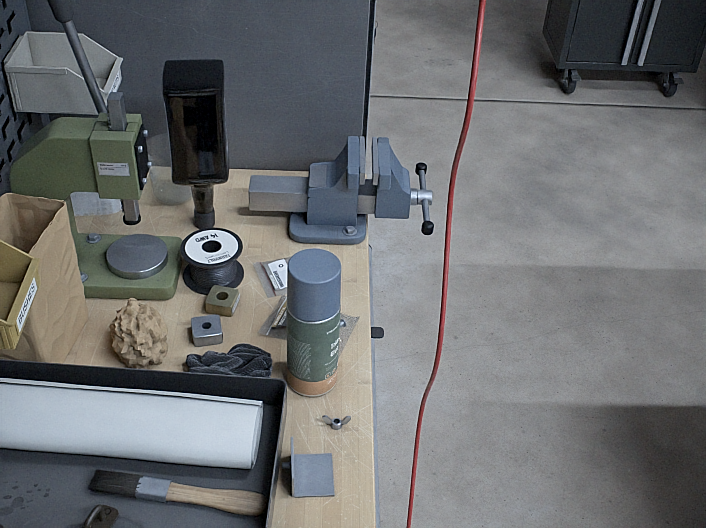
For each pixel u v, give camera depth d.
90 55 1.322
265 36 1.359
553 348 2.546
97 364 1.163
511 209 3.048
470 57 3.889
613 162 3.301
